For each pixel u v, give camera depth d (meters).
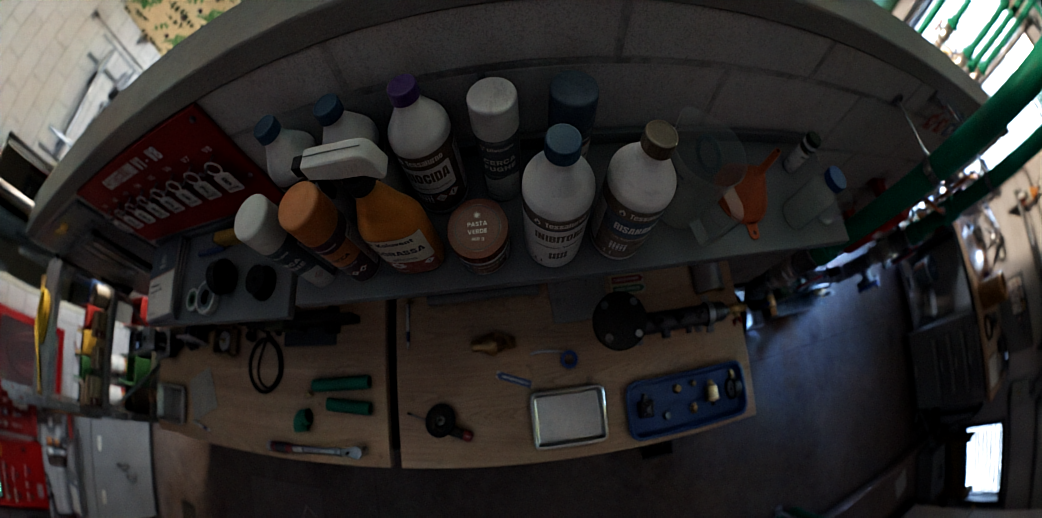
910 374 1.565
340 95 0.430
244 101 0.383
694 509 1.538
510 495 1.634
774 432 1.629
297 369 1.019
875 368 1.658
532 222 0.411
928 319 1.541
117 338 1.659
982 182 0.372
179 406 0.961
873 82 0.392
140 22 0.582
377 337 1.049
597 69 0.449
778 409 1.672
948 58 0.328
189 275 0.636
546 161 0.343
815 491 1.458
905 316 1.745
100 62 1.116
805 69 0.409
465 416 0.965
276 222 0.376
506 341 1.020
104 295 0.763
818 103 0.479
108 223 0.486
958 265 1.267
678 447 1.668
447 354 1.026
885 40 0.292
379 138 0.433
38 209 0.308
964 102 0.315
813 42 0.354
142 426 1.563
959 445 0.998
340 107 0.364
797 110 0.507
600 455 1.684
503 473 1.674
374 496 1.636
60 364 0.883
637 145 0.353
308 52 0.349
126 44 1.466
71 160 0.319
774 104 0.500
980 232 0.979
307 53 0.350
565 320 1.039
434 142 0.409
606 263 0.523
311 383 0.967
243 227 0.349
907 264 1.687
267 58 0.330
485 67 0.432
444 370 1.010
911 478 1.223
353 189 0.322
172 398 0.970
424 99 0.389
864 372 1.663
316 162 0.284
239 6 0.339
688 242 0.529
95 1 0.857
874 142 0.566
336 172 0.299
